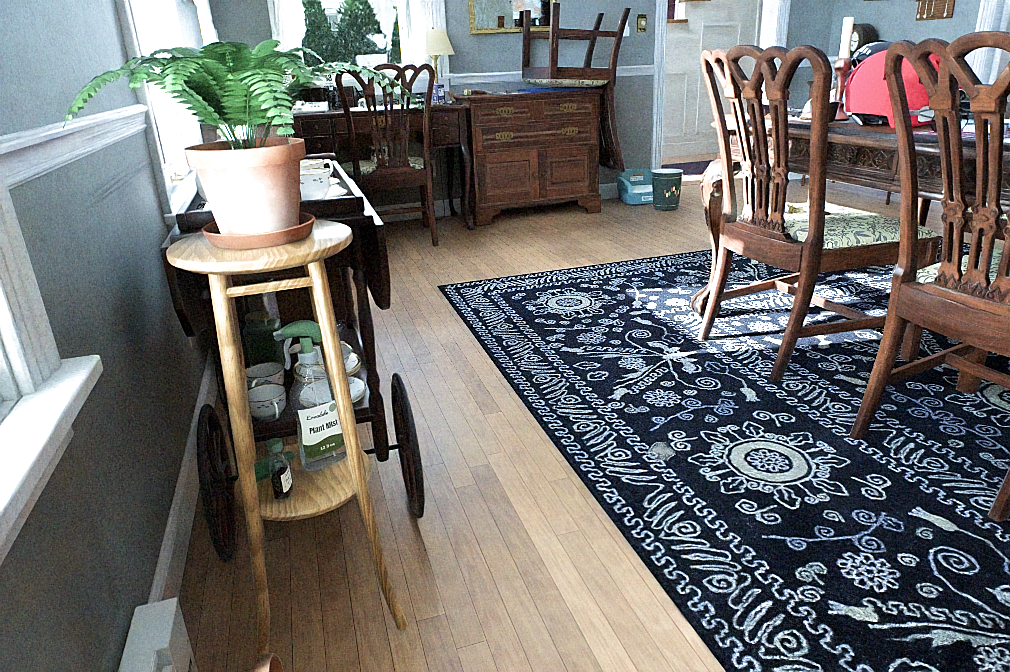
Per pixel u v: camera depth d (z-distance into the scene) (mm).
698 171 6089
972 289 1523
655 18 4776
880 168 1843
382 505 1653
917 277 1720
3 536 614
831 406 2009
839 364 2273
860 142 1848
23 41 1040
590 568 1420
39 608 808
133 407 1325
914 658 1174
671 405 2055
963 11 4212
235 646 1265
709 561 1418
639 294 3021
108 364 1211
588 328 2666
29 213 961
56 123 1119
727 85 2100
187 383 1881
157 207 1844
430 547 1502
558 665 1196
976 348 1995
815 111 1855
